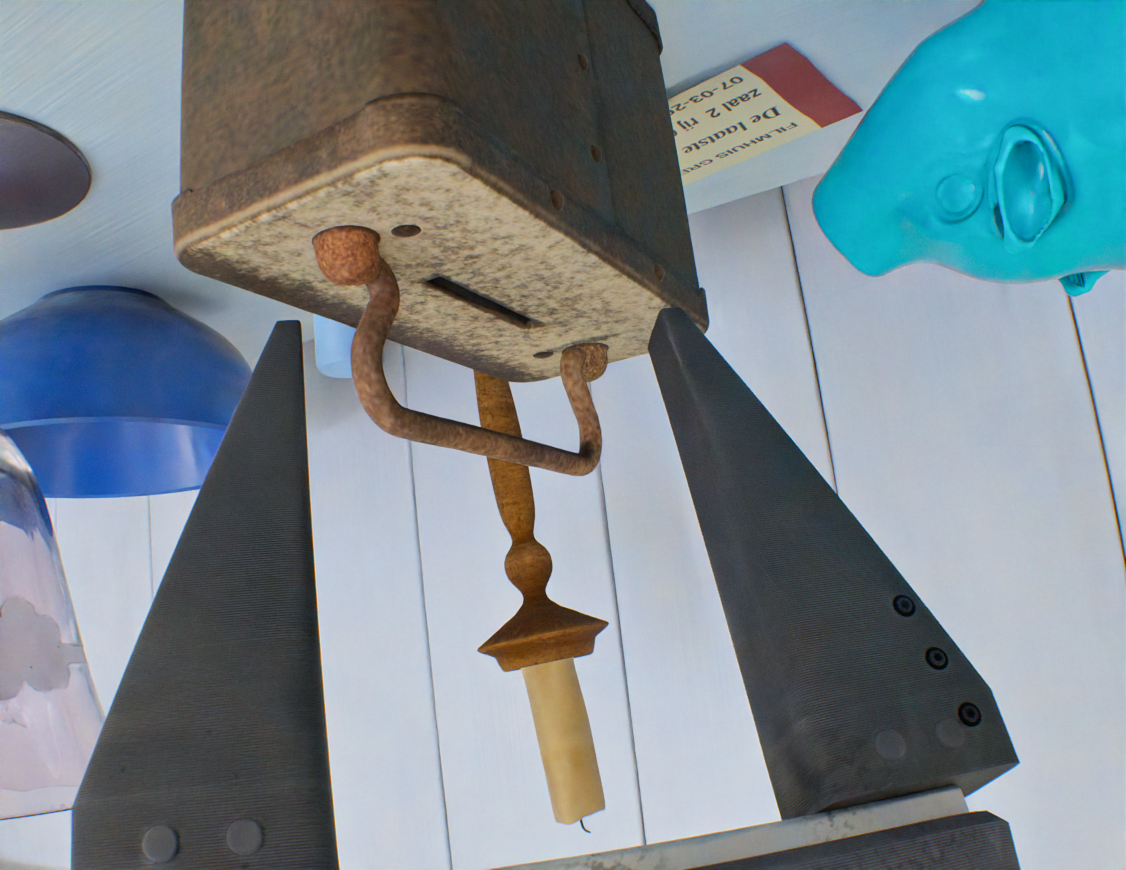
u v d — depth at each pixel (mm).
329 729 449
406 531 440
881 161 201
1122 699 291
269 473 148
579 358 201
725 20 229
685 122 275
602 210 167
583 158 164
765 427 169
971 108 181
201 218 136
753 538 154
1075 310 313
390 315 145
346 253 138
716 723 359
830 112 276
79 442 396
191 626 131
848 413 348
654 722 371
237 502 144
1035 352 318
